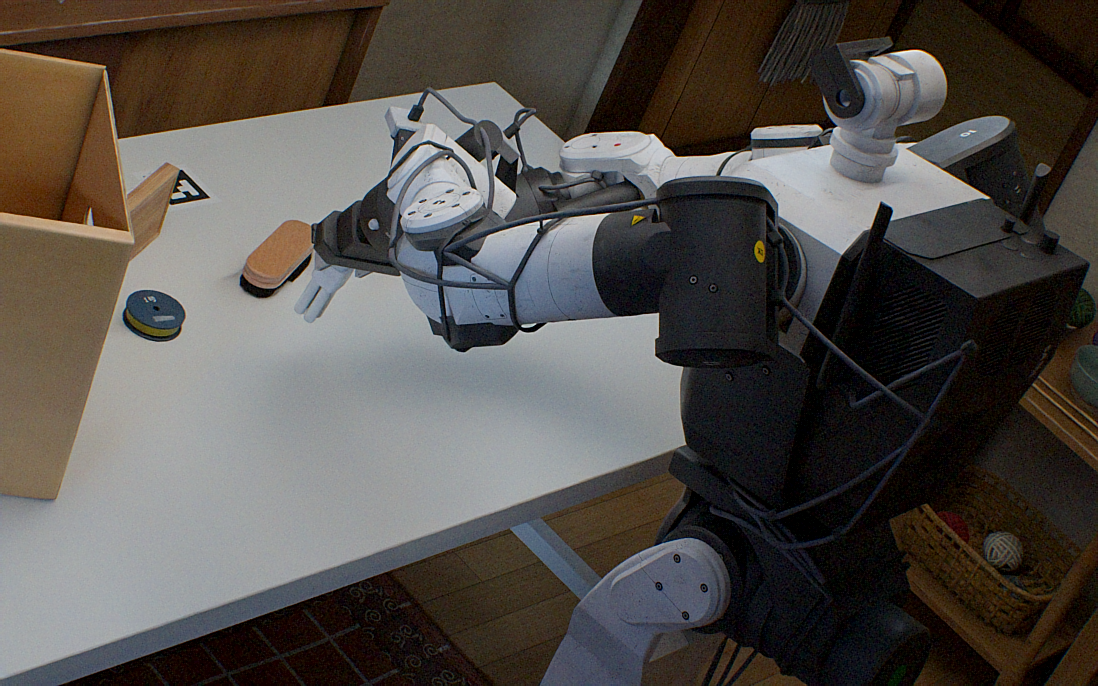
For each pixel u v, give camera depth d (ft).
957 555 12.055
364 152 9.893
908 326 6.787
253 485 7.777
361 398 8.420
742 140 16.637
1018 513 12.646
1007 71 20.450
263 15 10.100
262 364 8.362
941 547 12.131
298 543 7.619
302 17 10.498
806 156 6.556
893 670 6.770
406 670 10.983
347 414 8.308
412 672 10.988
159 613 7.088
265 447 7.972
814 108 17.166
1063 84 20.742
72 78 7.448
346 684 10.747
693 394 6.712
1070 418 11.326
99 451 7.615
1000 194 6.960
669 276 5.987
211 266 8.753
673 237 5.988
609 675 7.441
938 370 6.114
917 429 6.167
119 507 7.423
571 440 8.701
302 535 7.660
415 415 8.459
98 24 9.405
